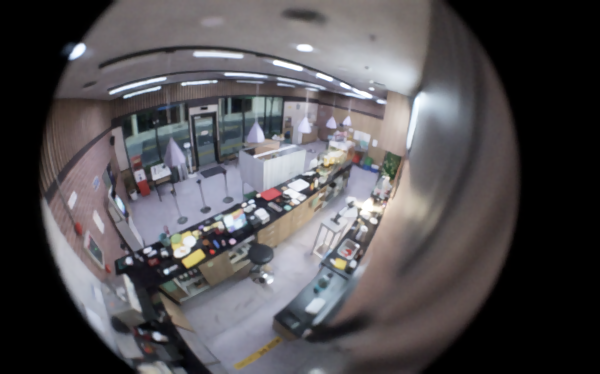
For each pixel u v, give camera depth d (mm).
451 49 99
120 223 1769
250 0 423
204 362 603
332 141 4380
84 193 860
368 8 339
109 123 2309
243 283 2298
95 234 890
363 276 880
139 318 588
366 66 1443
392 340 75
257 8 518
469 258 58
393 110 2661
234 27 767
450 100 187
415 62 704
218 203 4160
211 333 1343
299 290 2250
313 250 2868
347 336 455
